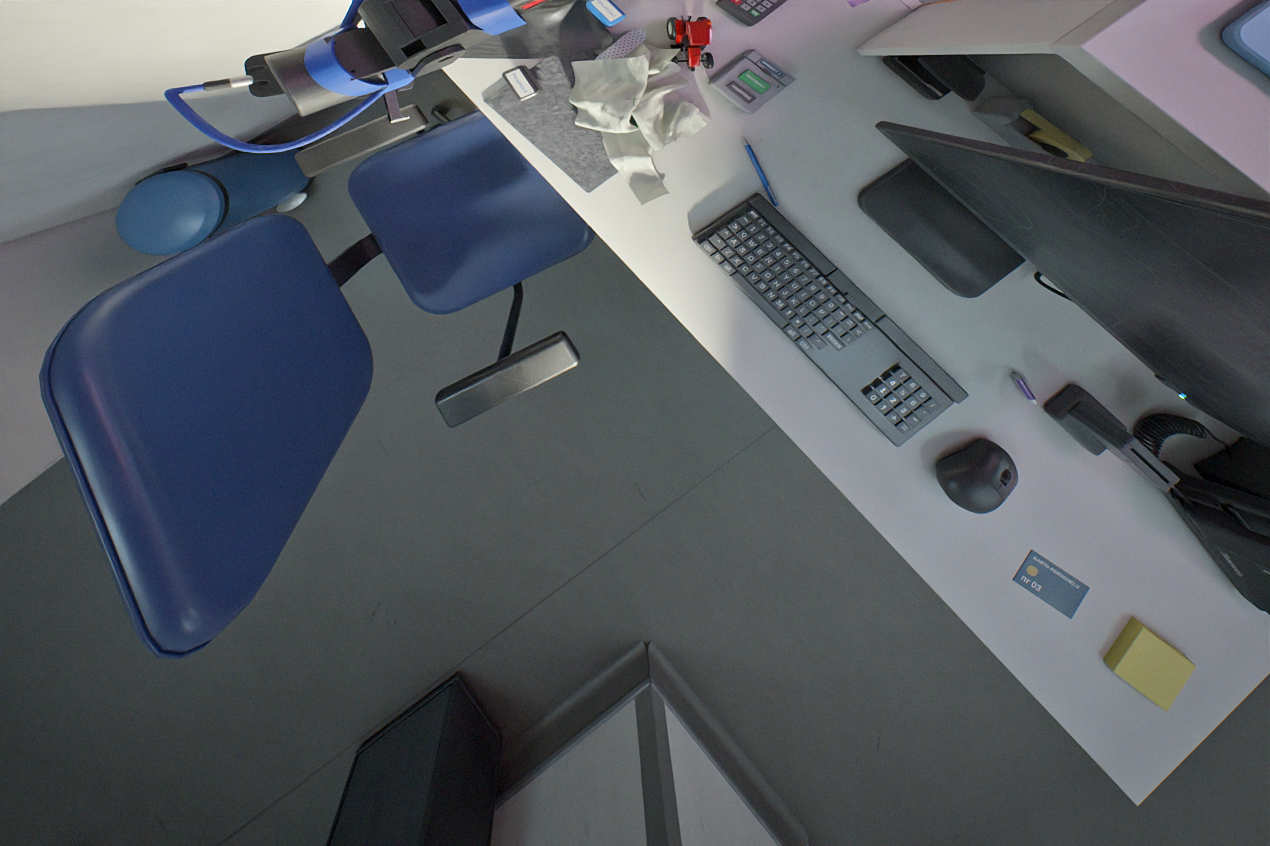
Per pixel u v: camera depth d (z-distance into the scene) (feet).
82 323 1.356
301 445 1.647
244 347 1.696
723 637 3.483
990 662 3.453
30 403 2.588
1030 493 1.757
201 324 1.610
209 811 3.241
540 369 2.032
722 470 3.738
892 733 3.354
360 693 3.397
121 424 1.258
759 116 2.098
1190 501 1.642
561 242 2.743
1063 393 1.822
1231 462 1.741
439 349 3.940
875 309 1.857
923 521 1.735
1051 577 1.694
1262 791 3.287
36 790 3.264
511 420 3.816
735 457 3.760
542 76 2.126
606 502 3.683
